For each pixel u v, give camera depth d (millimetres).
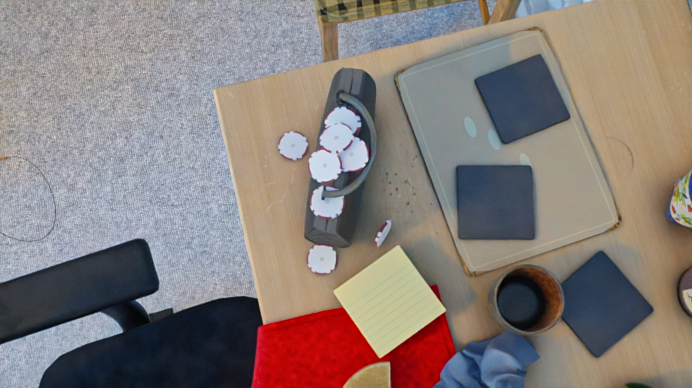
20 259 1789
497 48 1080
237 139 1064
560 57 1080
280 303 1018
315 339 1003
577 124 1056
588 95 1068
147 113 1855
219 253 1785
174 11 1907
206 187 1816
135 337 1300
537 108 1055
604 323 1000
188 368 1279
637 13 1091
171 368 1281
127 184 1821
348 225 926
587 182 1040
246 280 1771
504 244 1025
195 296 1766
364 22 1893
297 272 1026
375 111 1069
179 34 1895
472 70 1074
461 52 1080
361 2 1393
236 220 1799
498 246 1024
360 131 934
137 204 1811
